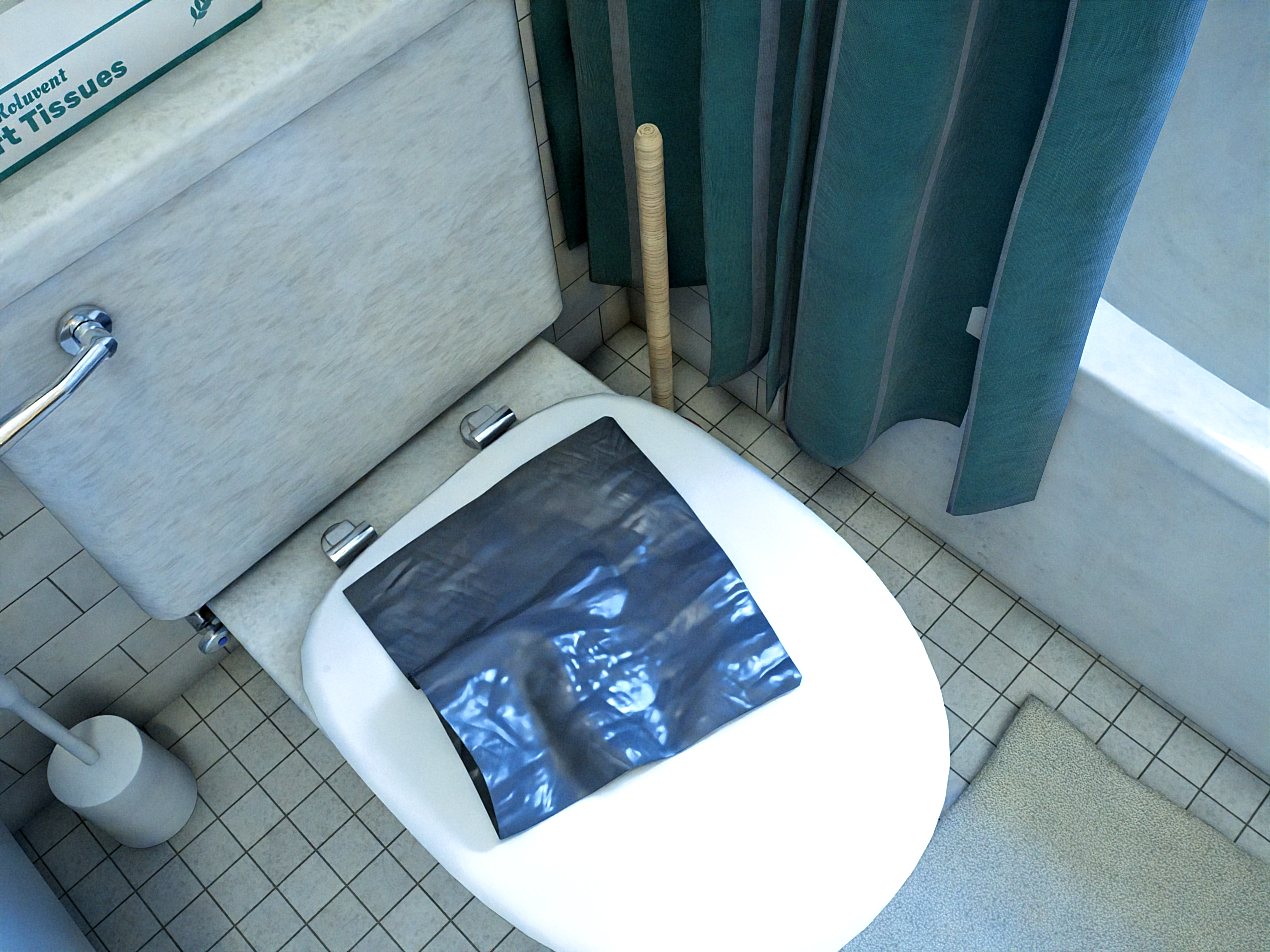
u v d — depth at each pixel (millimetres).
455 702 784
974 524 1306
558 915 751
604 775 778
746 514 897
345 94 721
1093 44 700
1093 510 1137
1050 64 835
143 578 852
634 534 884
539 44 1126
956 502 1133
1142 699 1266
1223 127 1455
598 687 809
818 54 909
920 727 804
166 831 1225
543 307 1021
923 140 828
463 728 774
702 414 1493
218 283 735
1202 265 1489
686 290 1417
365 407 919
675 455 929
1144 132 769
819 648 835
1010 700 1273
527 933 754
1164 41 708
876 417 1150
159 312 714
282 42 679
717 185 1022
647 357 1545
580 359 1543
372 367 896
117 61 640
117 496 779
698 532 885
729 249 1084
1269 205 1489
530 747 794
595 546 883
